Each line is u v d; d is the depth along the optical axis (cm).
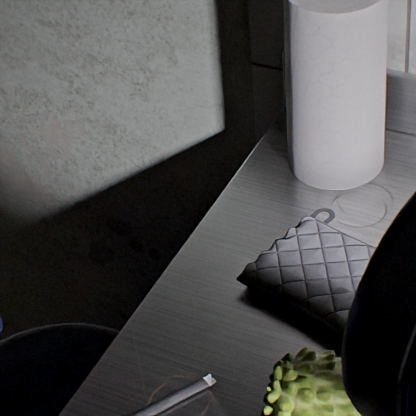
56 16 164.6
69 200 187.0
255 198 139.6
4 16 169.1
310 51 128.8
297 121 136.4
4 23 170.0
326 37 126.9
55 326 191.3
